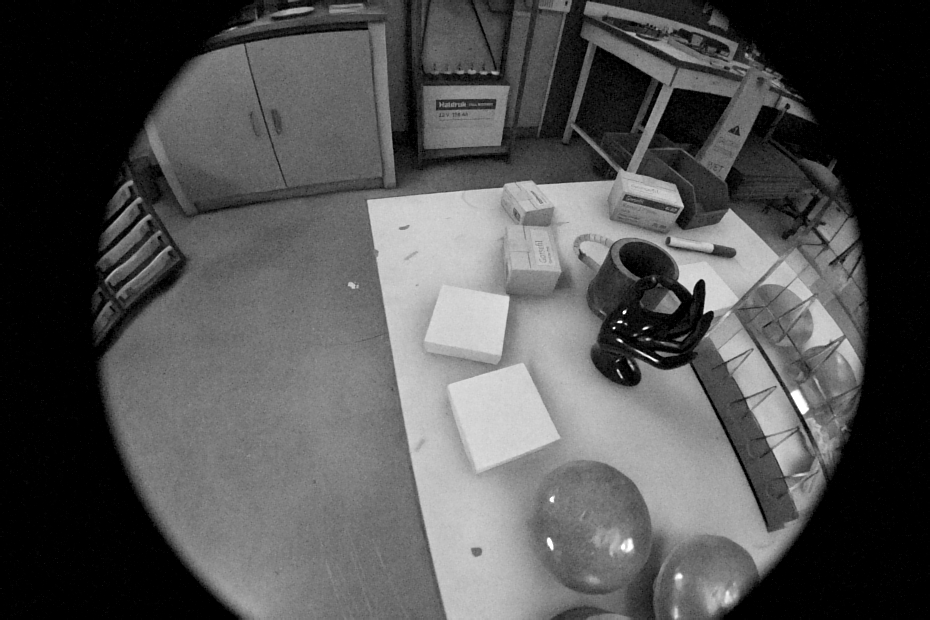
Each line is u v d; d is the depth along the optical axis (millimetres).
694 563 243
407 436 335
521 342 418
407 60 1781
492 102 1897
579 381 393
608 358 382
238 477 928
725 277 538
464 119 1934
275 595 759
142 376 1065
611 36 1688
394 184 1862
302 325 1277
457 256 499
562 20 1831
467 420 326
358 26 1223
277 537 850
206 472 920
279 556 821
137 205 1071
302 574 804
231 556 796
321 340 1247
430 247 505
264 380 1126
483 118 1961
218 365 1136
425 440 335
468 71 1772
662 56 1409
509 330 427
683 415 378
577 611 243
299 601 762
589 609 243
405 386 367
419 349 397
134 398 1011
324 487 949
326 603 770
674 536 297
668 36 1768
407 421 344
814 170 1771
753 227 2071
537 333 429
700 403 389
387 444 1047
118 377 1042
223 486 906
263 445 996
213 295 1316
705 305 455
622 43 1630
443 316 398
